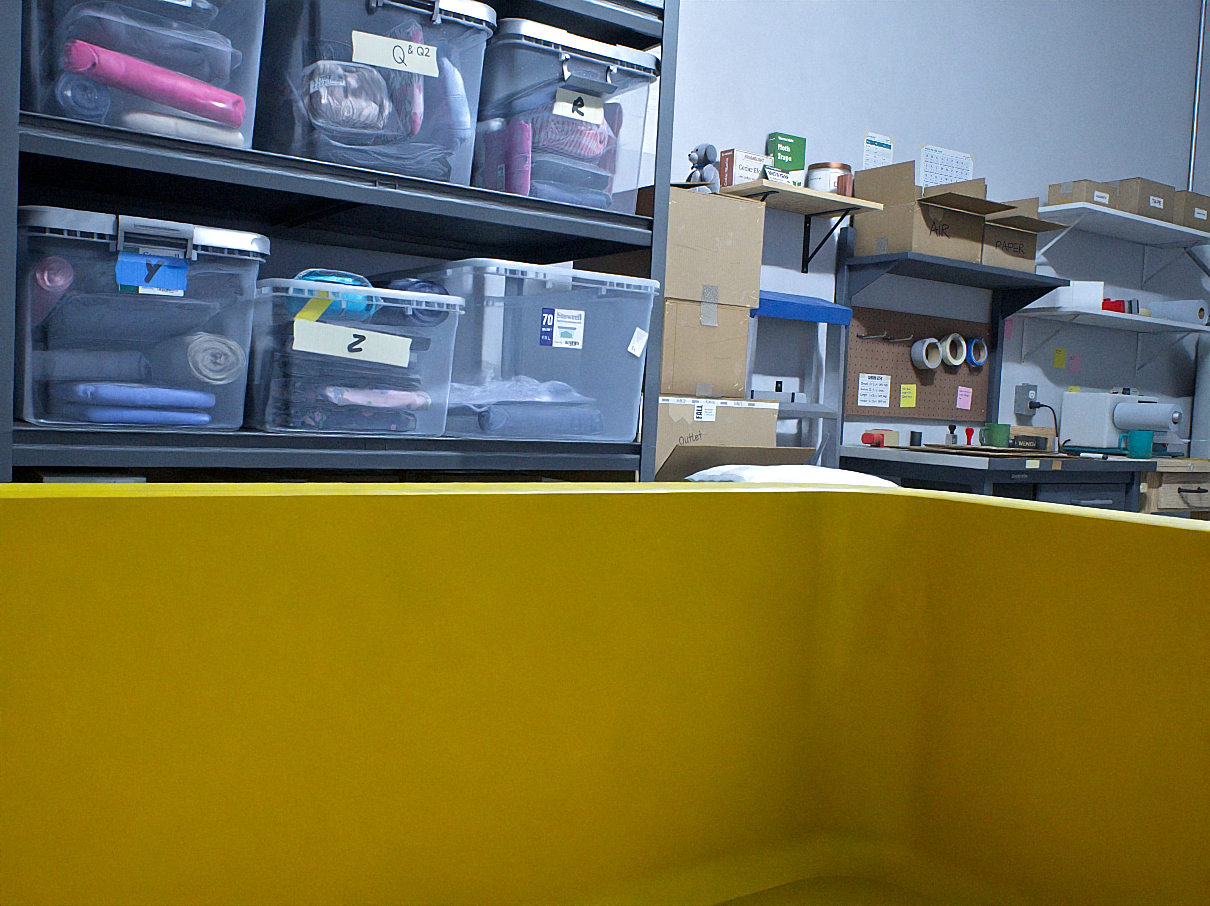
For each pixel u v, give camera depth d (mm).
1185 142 4657
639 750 217
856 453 3437
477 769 196
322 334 1838
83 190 2161
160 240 1710
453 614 196
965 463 3100
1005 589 229
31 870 155
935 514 246
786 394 3398
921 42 3698
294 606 179
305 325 1820
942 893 225
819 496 251
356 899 182
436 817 191
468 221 2311
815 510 250
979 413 3973
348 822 182
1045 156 4123
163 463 1728
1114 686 207
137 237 1688
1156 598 203
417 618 192
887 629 248
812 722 244
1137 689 203
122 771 163
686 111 3165
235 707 173
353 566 186
